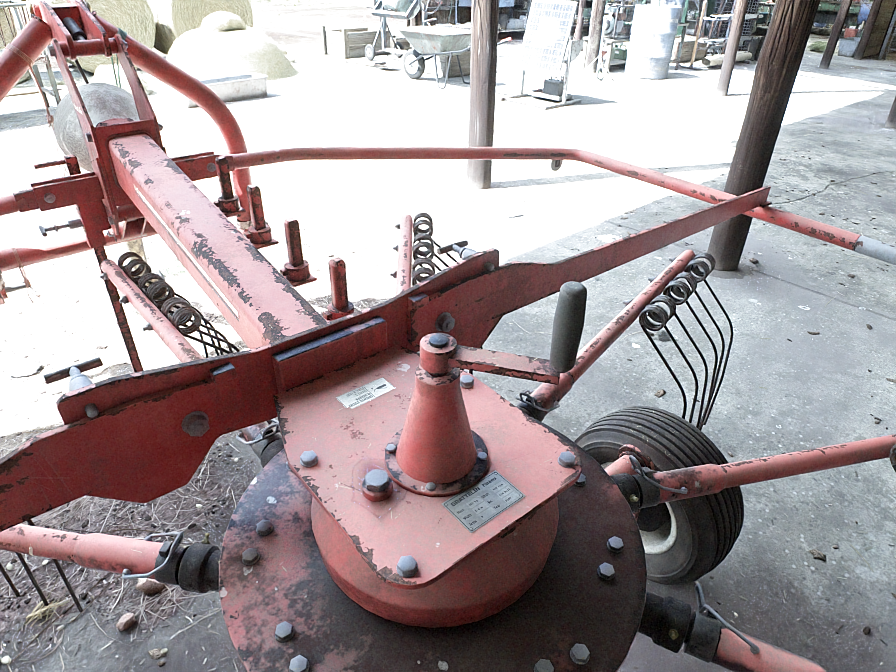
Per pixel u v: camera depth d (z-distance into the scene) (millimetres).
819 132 5423
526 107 5841
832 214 3542
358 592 613
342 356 815
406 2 7497
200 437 737
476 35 3188
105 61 6914
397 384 793
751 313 2475
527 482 650
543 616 649
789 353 2224
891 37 12070
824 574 1402
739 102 6514
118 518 1485
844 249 3090
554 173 4029
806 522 1538
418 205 3421
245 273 979
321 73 7253
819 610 1321
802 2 2121
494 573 599
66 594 1298
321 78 6945
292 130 4829
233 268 987
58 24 1384
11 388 1909
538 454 688
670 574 1257
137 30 7005
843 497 1614
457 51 6212
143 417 673
